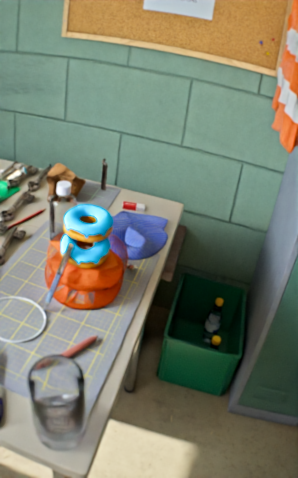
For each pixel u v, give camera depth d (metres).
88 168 1.649
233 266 1.685
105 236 0.707
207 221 1.620
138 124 1.506
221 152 1.473
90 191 1.121
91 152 1.611
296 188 1.157
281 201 1.377
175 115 1.453
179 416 1.400
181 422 1.379
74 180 1.085
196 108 1.420
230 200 1.552
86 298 0.755
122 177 1.628
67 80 1.492
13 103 1.594
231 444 1.316
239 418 1.416
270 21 1.190
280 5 1.153
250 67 1.279
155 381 1.524
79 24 1.358
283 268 1.111
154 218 1.020
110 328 0.703
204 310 1.781
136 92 1.449
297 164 1.208
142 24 1.307
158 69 1.388
